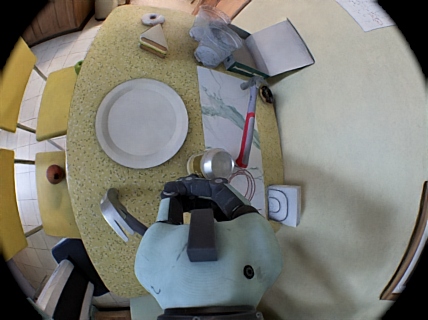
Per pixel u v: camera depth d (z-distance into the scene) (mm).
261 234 74
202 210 78
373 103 182
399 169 119
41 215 213
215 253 52
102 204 155
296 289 435
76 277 293
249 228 78
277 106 553
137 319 406
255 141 457
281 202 427
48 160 269
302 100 436
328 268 318
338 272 267
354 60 187
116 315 419
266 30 409
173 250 62
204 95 360
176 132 306
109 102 221
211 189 153
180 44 325
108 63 215
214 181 157
